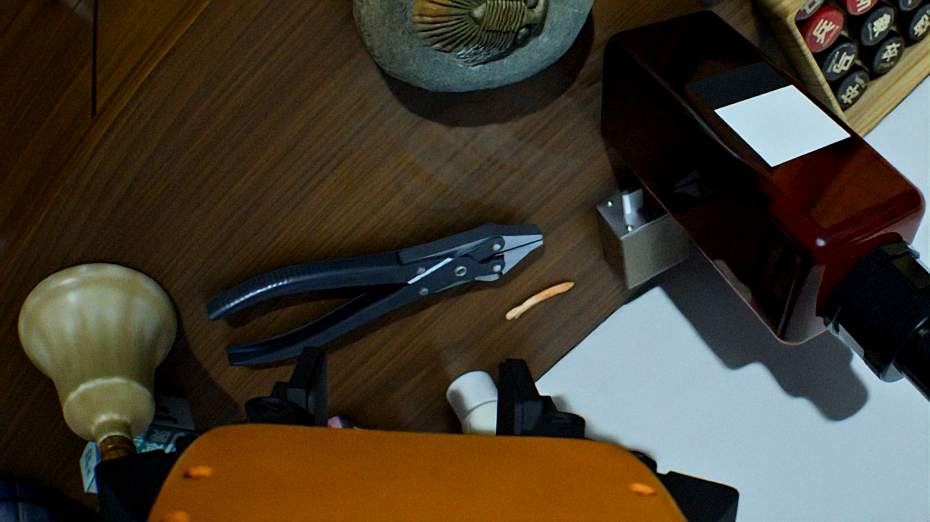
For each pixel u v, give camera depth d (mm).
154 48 266
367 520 112
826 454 469
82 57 334
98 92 303
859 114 527
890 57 515
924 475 442
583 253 489
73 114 309
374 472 131
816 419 481
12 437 303
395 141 355
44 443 319
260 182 322
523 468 146
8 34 447
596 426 534
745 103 356
